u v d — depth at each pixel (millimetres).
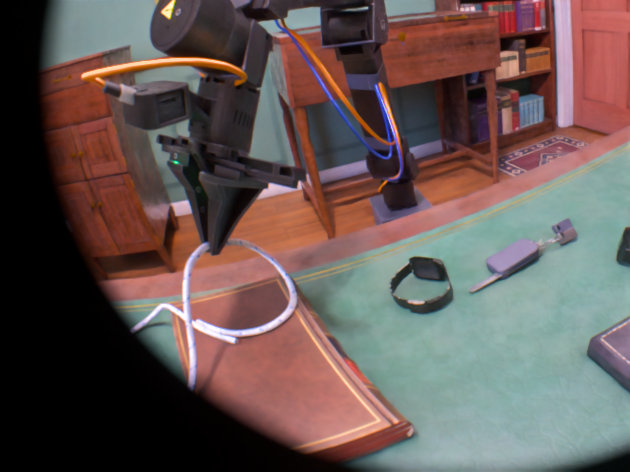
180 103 207
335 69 1465
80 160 890
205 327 222
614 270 370
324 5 456
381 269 409
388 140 623
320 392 185
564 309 322
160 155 1624
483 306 341
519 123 2705
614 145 724
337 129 2245
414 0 2400
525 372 245
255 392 167
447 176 2273
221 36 235
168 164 240
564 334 287
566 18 2775
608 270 372
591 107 2791
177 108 204
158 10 214
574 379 227
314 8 2060
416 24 1631
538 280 375
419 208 705
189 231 1547
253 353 212
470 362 263
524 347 277
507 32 2520
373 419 165
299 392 180
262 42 284
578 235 451
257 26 277
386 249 450
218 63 202
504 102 2597
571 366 244
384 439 162
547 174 636
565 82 2866
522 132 2726
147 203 1155
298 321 265
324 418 158
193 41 212
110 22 1354
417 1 2413
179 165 237
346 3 479
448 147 2677
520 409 202
